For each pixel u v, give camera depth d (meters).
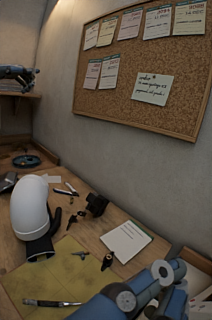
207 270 0.313
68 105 0.704
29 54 0.920
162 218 0.428
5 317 0.153
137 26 0.352
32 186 0.333
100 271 0.295
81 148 0.678
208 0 0.201
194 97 0.301
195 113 0.307
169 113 0.352
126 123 0.449
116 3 0.389
